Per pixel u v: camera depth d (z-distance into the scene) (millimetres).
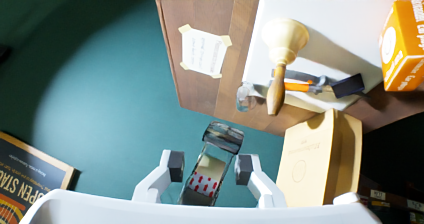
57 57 902
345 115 469
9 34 972
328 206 97
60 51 915
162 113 802
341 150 453
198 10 328
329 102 454
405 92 319
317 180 434
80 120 785
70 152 737
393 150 760
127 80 853
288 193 538
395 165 735
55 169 700
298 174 526
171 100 822
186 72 542
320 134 488
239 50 396
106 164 726
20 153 715
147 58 894
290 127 665
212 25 353
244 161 132
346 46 288
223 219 92
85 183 697
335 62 331
